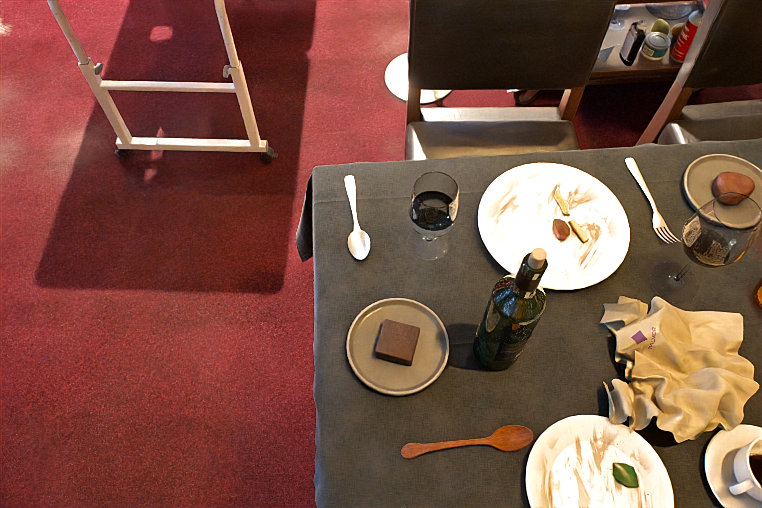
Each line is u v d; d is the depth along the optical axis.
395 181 1.189
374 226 1.138
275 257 1.969
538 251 0.741
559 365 1.004
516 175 1.170
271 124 2.244
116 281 1.929
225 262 1.961
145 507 1.602
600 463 0.919
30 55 2.425
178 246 1.991
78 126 2.243
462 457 0.933
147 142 2.103
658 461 0.910
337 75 2.364
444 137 1.589
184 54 2.424
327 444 0.944
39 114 2.273
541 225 1.125
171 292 1.909
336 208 1.158
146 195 2.091
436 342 1.013
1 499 1.614
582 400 0.976
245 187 2.105
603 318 1.035
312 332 1.841
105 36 2.476
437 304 1.059
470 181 1.188
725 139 1.580
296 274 1.938
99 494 1.619
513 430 0.945
